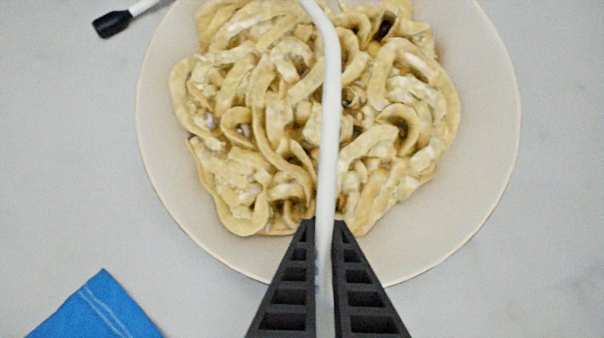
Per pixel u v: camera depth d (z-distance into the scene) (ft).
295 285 0.437
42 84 0.947
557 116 0.937
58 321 0.816
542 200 0.894
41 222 0.877
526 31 0.984
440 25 0.843
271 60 0.814
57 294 0.845
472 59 0.815
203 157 0.804
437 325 0.836
